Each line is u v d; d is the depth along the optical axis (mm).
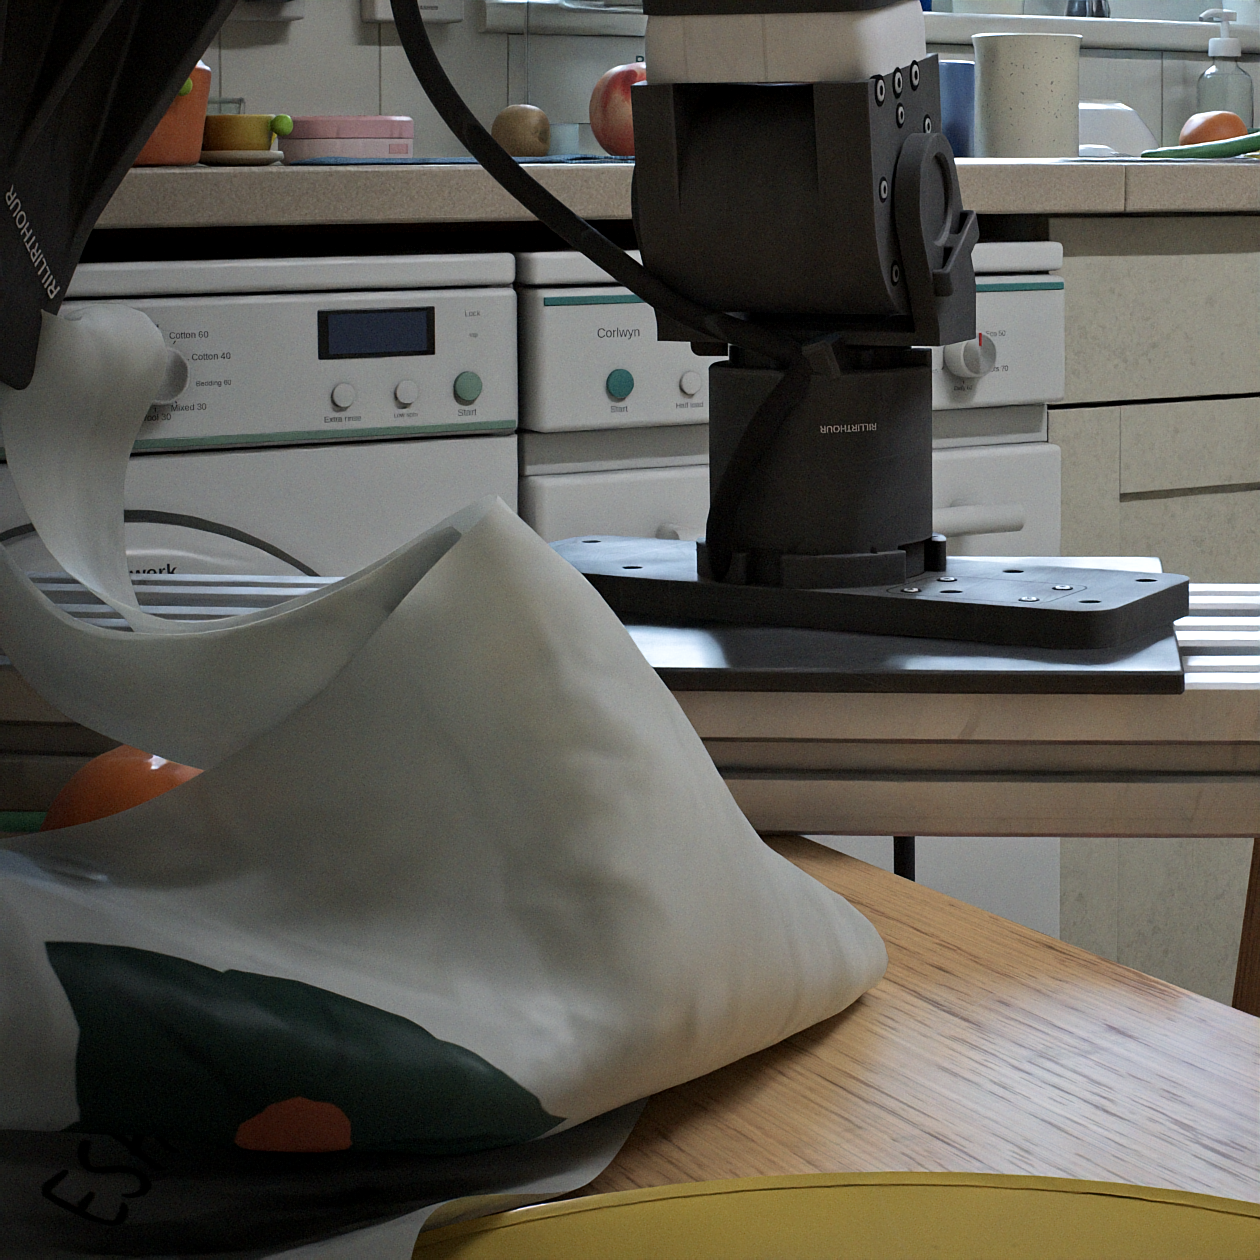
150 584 844
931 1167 460
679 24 712
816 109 704
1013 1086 502
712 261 724
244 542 1778
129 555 1683
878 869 661
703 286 731
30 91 410
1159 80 2904
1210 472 2241
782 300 731
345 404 1797
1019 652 697
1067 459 2159
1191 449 2228
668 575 759
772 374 738
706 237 721
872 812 691
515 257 1885
